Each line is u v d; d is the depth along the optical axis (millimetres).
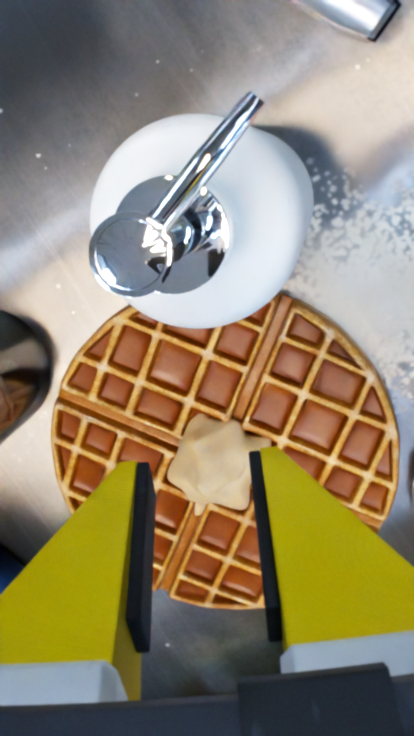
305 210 223
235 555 363
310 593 86
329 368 329
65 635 84
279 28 300
